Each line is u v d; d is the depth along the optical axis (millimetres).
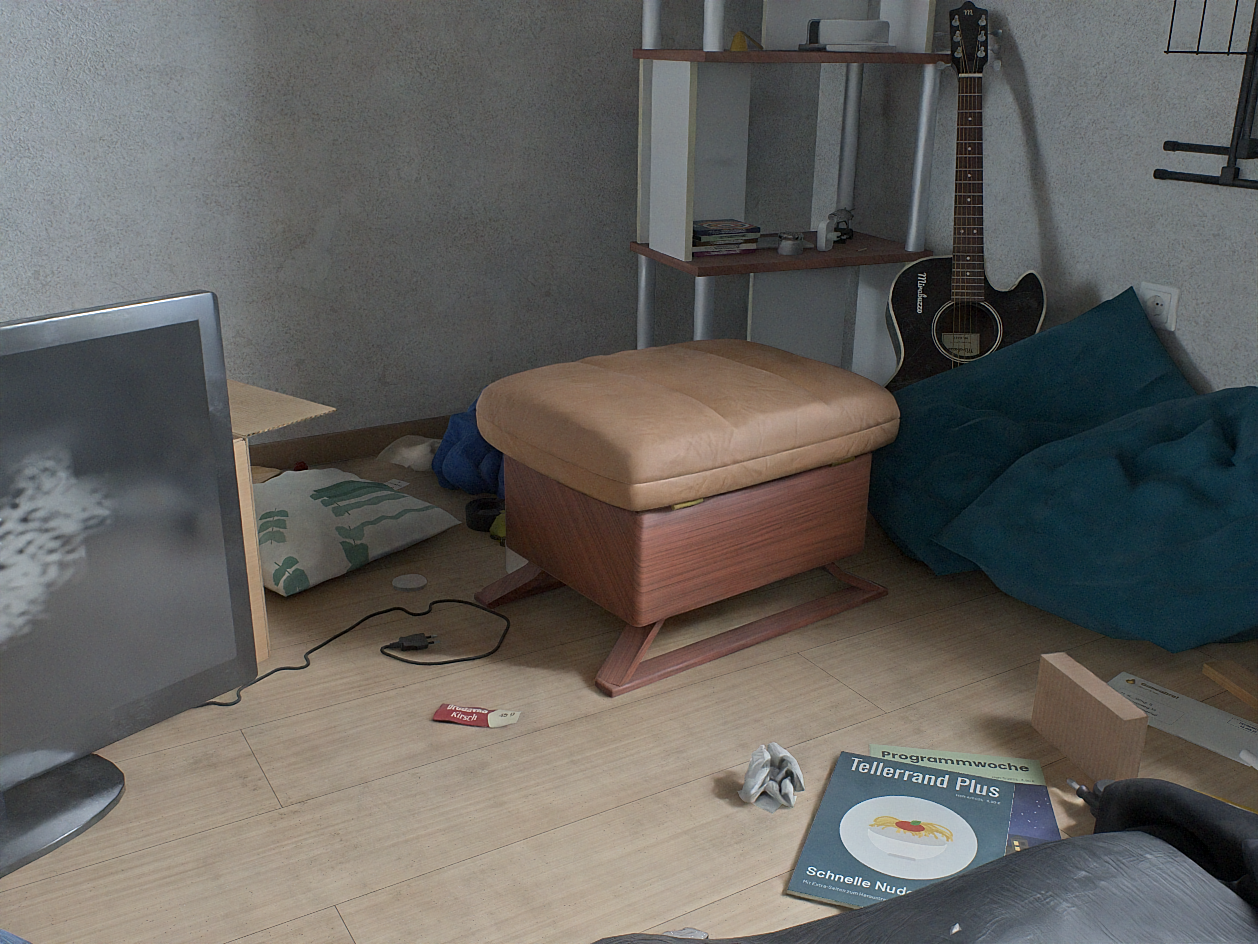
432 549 2106
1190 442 1832
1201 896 1121
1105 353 2124
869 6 2712
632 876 1295
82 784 1414
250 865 1303
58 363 1286
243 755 1500
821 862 1309
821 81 2891
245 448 1614
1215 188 2073
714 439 1600
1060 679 1521
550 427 1655
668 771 1480
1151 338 2137
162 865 1301
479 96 2467
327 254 2404
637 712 1609
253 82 2234
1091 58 2241
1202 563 1759
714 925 1225
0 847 1303
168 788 1433
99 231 2176
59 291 2171
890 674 1714
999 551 1853
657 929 1218
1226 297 2089
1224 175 2021
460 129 2468
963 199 2255
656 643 1792
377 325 2503
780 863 1318
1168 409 1981
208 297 1409
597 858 1322
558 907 1247
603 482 1572
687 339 2923
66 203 2134
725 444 1610
